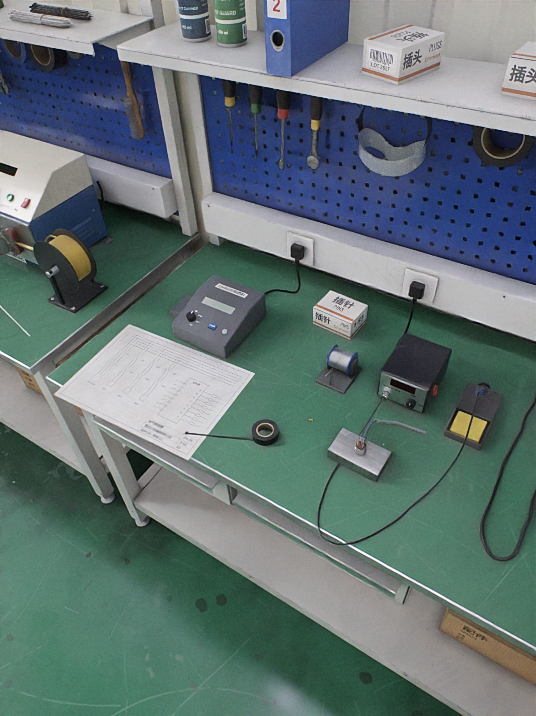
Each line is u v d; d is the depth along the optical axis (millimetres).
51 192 1602
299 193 1489
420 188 1283
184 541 1944
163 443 1246
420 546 1046
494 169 1161
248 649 1685
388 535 1065
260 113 1395
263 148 1459
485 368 1361
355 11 1169
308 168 1421
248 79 1087
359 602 1579
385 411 1281
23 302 1637
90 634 1738
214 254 1766
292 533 1177
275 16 966
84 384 1387
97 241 1828
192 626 1740
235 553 1700
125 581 1853
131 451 2231
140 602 1801
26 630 1756
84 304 1605
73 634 1741
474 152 1162
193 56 1139
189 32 1195
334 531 1076
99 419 1426
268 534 1739
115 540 1960
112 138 1765
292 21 963
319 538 1166
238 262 1729
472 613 957
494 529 1063
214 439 1247
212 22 1371
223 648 1690
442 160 1211
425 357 1267
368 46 977
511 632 932
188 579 1848
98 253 1802
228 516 1790
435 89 948
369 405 1296
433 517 1087
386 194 1343
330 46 1105
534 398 1287
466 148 1166
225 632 1723
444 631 1501
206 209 1630
